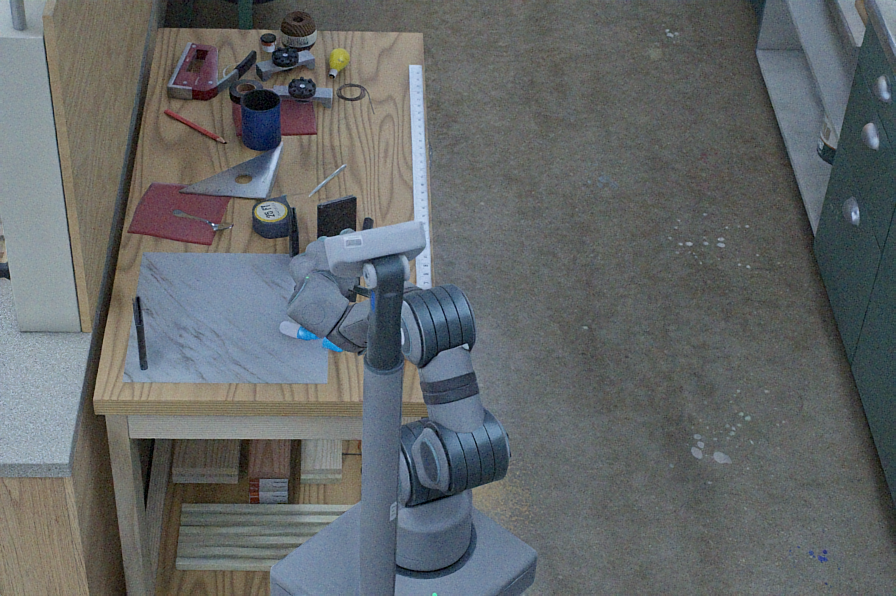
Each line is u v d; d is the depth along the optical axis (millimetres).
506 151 5037
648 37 5556
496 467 2366
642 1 5729
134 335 3025
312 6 5616
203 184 3361
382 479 2282
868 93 4105
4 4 2691
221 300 3107
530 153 5035
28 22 2654
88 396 2989
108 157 3210
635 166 5007
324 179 3403
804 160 4881
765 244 4750
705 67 5433
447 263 4628
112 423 2982
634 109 5234
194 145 3472
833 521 3966
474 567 2643
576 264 4648
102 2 3112
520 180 4930
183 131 3508
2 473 2798
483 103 5224
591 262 4657
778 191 4942
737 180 4975
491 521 2717
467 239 4711
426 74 5334
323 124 3548
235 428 3000
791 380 4329
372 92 3646
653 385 4293
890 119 3935
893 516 3986
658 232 4771
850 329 4232
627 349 4392
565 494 3996
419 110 3596
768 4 5224
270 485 3593
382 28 5530
